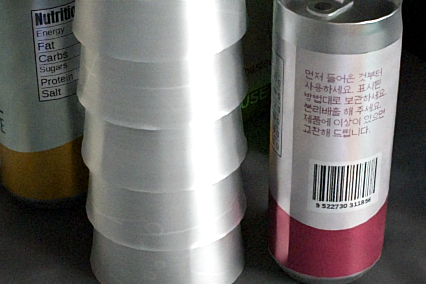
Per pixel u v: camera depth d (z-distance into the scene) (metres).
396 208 0.556
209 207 0.479
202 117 0.451
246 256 0.525
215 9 0.433
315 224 0.481
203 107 0.450
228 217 0.489
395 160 0.593
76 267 0.518
